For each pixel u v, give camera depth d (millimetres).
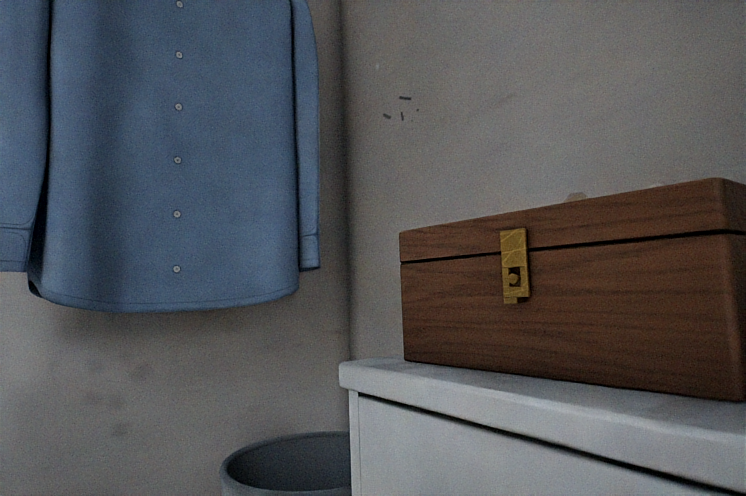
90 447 875
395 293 1054
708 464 180
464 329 339
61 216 706
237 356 1038
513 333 308
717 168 567
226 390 1018
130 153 800
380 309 1097
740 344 220
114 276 764
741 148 548
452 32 928
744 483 171
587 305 272
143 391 931
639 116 641
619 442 207
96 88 761
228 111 905
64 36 745
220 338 1021
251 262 890
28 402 832
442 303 355
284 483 1017
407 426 327
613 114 669
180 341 977
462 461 286
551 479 238
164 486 936
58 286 692
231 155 900
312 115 950
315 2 1231
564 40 733
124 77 805
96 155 749
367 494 363
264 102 931
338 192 1216
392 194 1070
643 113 637
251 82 927
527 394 252
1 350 818
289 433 1086
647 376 247
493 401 263
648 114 632
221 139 894
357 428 379
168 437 948
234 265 887
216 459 994
